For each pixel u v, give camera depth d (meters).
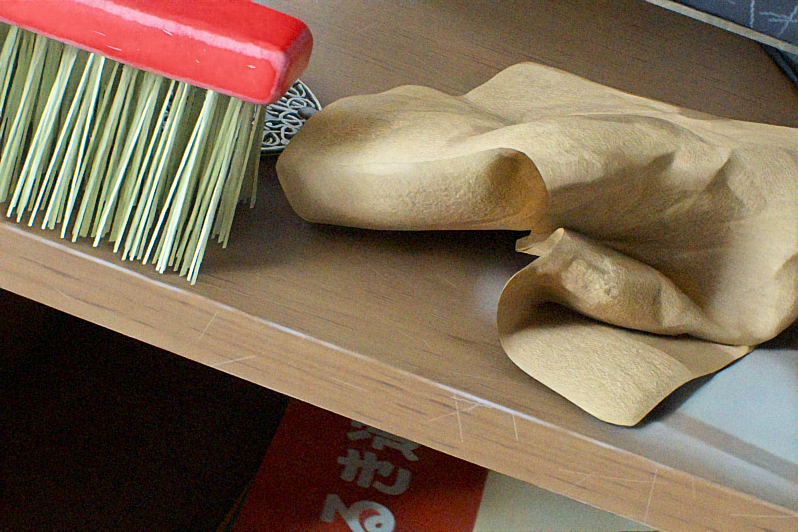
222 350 0.465
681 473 0.451
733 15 0.573
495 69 0.633
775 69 0.709
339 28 0.628
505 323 0.474
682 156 0.474
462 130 0.483
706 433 0.469
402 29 0.642
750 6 0.571
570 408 0.462
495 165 0.461
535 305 0.495
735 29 0.573
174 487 0.687
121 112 0.501
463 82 0.616
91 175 0.466
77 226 0.466
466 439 0.460
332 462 0.696
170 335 0.467
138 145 0.464
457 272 0.506
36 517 0.650
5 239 0.467
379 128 0.489
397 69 0.611
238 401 0.745
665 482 0.453
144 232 0.480
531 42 0.663
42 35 0.464
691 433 0.467
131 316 0.467
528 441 0.457
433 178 0.469
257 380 0.467
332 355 0.459
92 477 0.678
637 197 0.477
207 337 0.465
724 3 0.572
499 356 0.474
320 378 0.462
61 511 0.657
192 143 0.499
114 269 0.463
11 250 0.467
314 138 0.496
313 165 0.487
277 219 0.504
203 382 0.750
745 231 0.500
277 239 0.495
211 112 0.460
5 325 0.681
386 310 0.479
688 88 0.667
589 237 0.498
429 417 0.460
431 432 0.462
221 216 0.484
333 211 0.494
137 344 0.760
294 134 0.541
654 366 0.476
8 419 0.694
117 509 0.667
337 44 0.616
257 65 0.449
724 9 0.573
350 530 0.664
